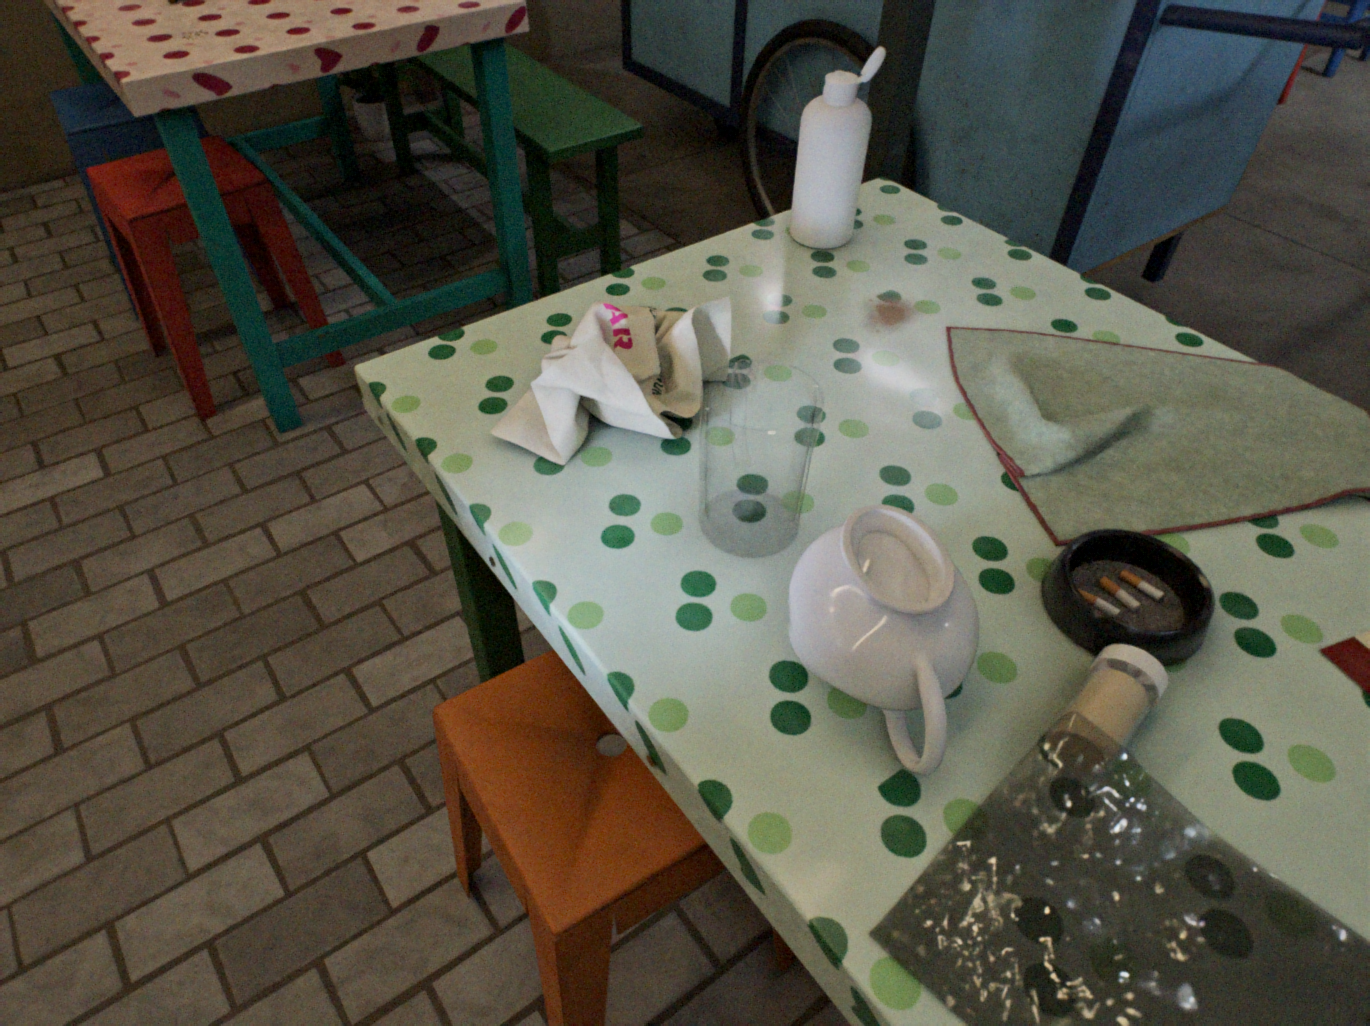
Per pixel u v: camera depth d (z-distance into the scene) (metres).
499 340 0.884
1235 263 2.437
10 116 2.633
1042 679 0.606
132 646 1.534
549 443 0.767
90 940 1.196
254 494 1.800
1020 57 1.734
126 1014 1.134
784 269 0.979
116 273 2.398
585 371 0.719
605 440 0.778
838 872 0.513
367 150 2.940
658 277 0.967
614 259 2.299
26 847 1.285
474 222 2.598
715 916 1.221
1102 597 0.647
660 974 1.169
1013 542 0.694
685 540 0.695
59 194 2.719
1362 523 0.709
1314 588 0.662
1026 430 0.773
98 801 1.337
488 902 1.234
